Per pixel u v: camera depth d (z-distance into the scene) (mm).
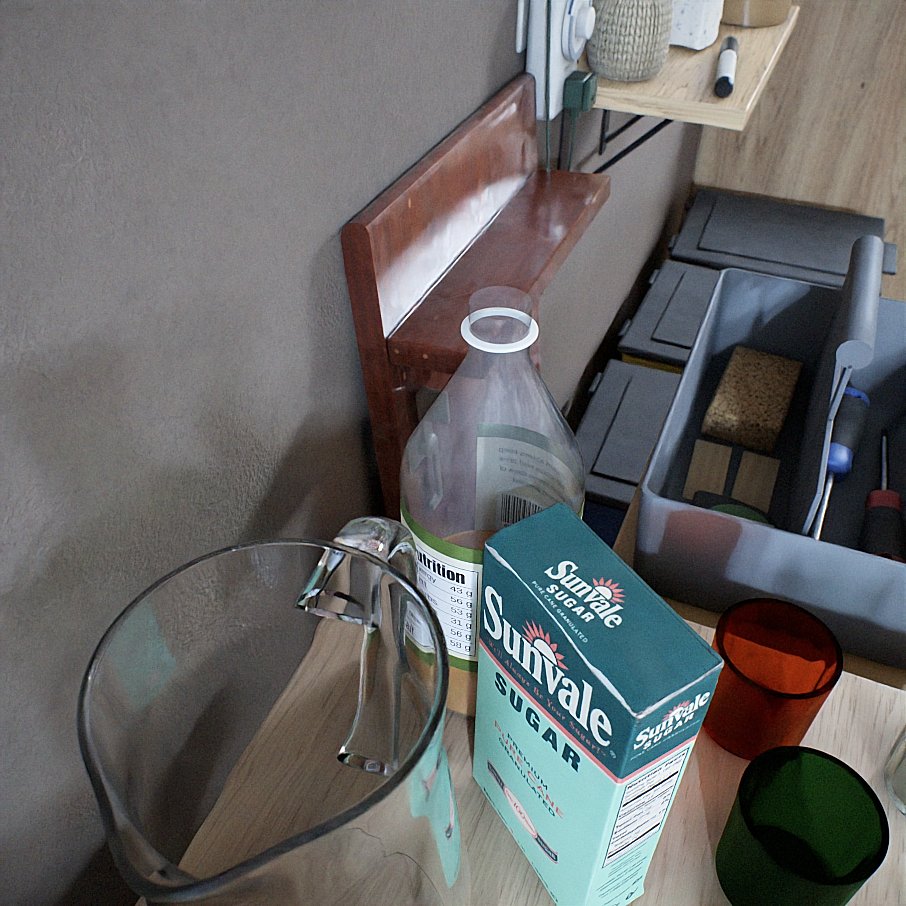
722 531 565
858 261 621
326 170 506
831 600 568
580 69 836
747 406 751
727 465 730
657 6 773
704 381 821
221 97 403
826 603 572
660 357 1359
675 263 1573
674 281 1526
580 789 327
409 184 570
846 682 488
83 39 322
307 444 578
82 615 411
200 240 417
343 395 608
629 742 284
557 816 353
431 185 592
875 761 452
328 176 510
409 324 587
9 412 337
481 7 647
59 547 384
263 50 422
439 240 622
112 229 361
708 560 588
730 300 810
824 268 1557
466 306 600
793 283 779
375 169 561
